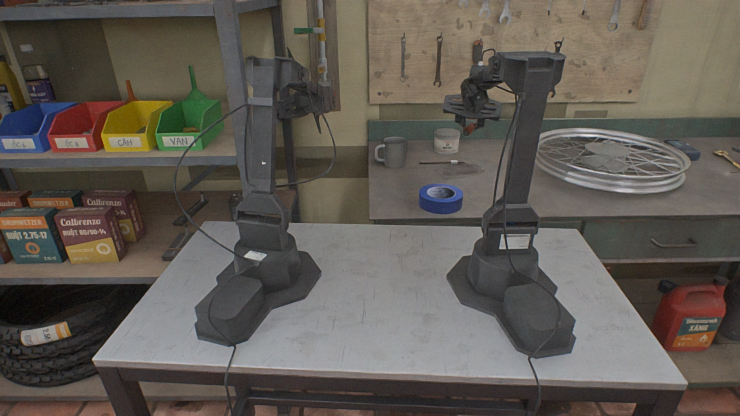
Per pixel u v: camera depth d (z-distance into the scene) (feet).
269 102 2.617
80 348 5.031
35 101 4.662
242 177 3.747
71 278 4.239
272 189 2.736
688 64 5.356
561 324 2.297
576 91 5.447
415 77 5.360
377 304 2.731
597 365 2.269
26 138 3.744
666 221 3.875
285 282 2.818
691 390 5.377
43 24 5.107
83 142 3.763
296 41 5.217
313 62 4.936
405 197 4.119
